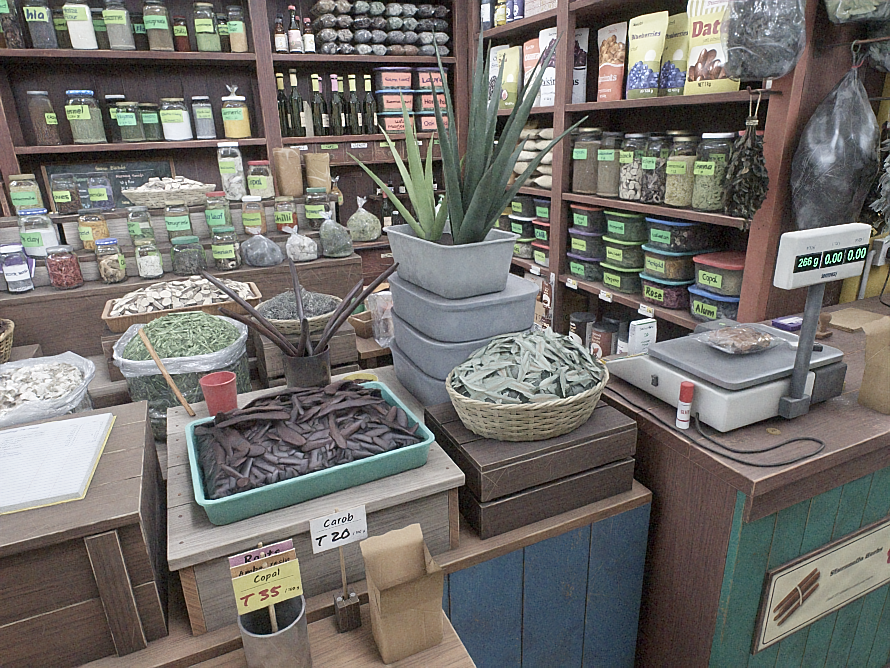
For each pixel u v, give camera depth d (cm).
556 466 111.0
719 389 113.9
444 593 105.2
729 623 115.7
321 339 134.0
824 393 123.5
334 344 153.1
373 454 99.3
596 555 119.9
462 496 114.2
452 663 86.3
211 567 87.4
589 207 262.0
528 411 105.9
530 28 289.3
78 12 255.5
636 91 222.7
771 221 177.8
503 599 112.1
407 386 151.8
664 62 223.5
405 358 148.7
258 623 85.8
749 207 171.2
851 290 199.8
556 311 292.3
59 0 272.0
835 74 170.6
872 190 171.0
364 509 88.2
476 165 119.1
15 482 86.8
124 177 302.9
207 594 88.4
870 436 113.1
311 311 150.3
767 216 178.5
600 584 123.3
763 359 120.8
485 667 115.8
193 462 97.5
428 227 146.5
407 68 322.4
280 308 153.1
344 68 332.9
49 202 293.4
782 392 117.1
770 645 124.0
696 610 121.4
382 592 80.7
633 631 133.5
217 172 321.4
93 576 82.3
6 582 77.7
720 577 113.7
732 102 197.2
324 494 96.3
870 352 121.6
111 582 82.7
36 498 82.8
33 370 136.6
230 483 90.6
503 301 130.9
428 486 98.8
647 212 225.1
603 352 270.5
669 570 127.0
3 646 80.0
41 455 94.0
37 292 170.8
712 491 111.9
